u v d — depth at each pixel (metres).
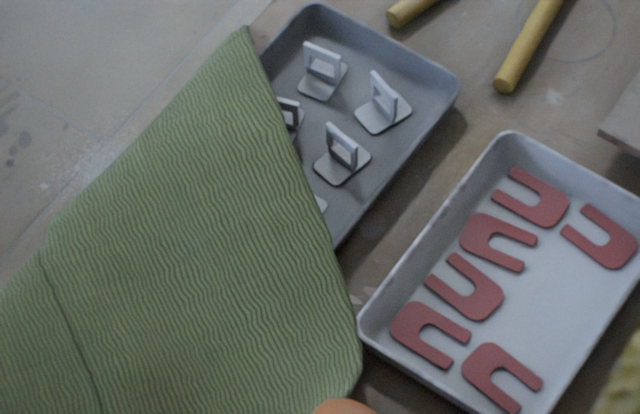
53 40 2.014
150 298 0.882
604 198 0.913
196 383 0.855
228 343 0.870
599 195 0.914
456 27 0.996
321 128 0.951
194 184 0.898
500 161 0.933
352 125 0.952
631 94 0.932
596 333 0.857
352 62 0.978
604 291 0.888
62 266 0.887
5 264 1.832
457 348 0.869
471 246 0.901
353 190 0.926
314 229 0.878
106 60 1.995
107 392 0.844
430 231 0.892
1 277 1.823
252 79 0.935
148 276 0.891
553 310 0.881
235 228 0.886
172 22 2.027
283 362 0.862
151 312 0.877
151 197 0.905
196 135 0.915
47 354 0.856
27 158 1.914
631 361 0.121
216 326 0.875
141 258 0.895
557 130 0.952
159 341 0.864
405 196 0.927
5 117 1.948
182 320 0.877
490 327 0.876
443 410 0.852
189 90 0.961
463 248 0.901
